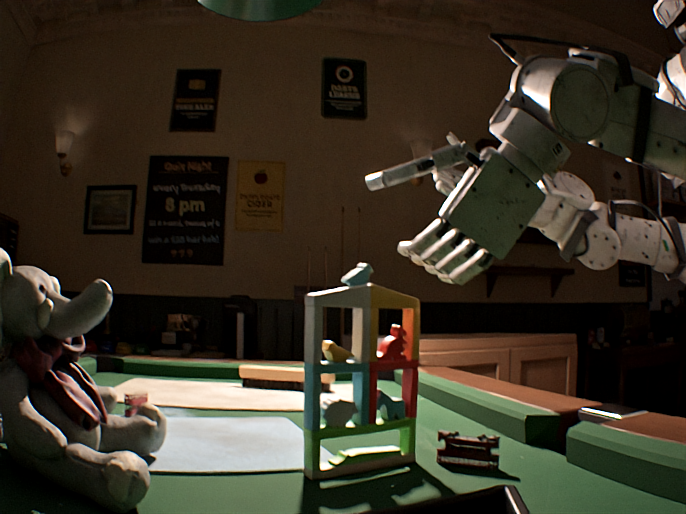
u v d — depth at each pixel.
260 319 2.813
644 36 3.024
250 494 0.427
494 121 0.501
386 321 2.936
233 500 0.407
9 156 2.597
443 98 3.139
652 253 0.739
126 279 2.696
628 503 0.338
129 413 0.672
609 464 0.418
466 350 1.713
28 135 2.637
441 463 0.541
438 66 3.158
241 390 1.058
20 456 0.341
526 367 1.826
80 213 2.675
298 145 2.943
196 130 2.842
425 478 0.487
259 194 2.874
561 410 0.619
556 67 0.411
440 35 3.164
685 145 0.393
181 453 0.530
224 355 2.462
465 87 3.177
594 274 3.223
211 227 2.792
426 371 1.189
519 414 0.625
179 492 0.410
